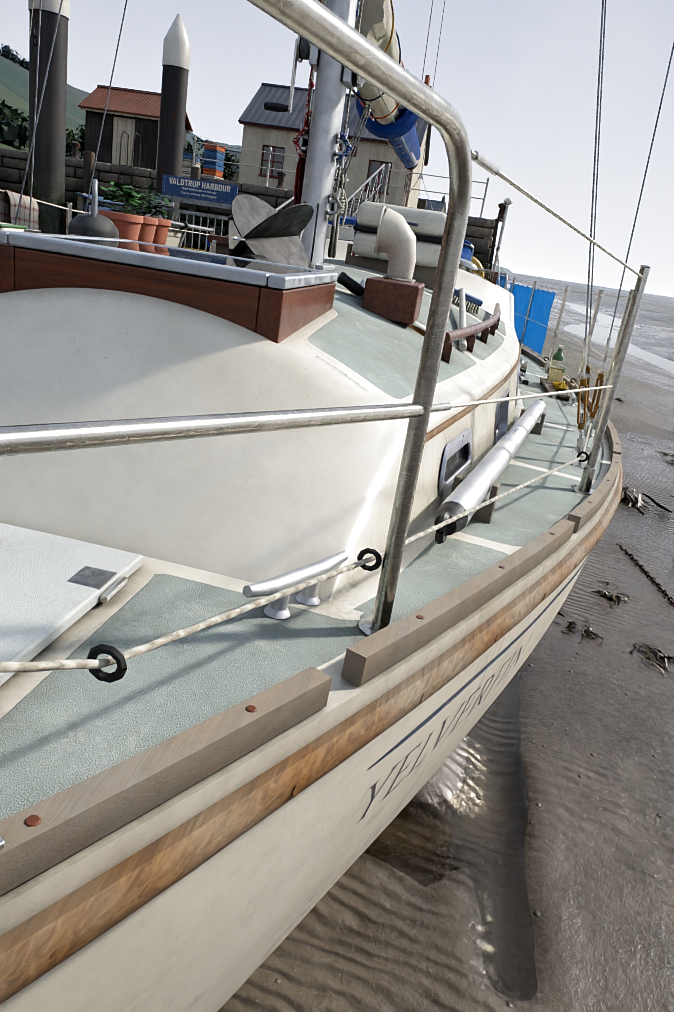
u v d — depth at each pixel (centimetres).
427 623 95.8
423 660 97.8
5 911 50.1
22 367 125.0
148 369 124.2
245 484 114.9
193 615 92.5
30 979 51.1
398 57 336.7
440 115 69.6
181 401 121.5
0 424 119.0
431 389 87.3
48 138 826.3
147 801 59.2
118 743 67.1
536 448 259.4
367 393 135.9
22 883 51.6
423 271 338.4
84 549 100.3
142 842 59.9
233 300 130.2
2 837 50.0
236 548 108.3
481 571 129.6
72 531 108.8
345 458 122.2
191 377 124.1
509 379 248.8
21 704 69.5
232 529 110.1
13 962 49.8
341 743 80.3
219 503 112.4
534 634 169.8
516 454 241.2
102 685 74.9
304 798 82.9
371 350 161.5
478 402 106.3
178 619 90.8
